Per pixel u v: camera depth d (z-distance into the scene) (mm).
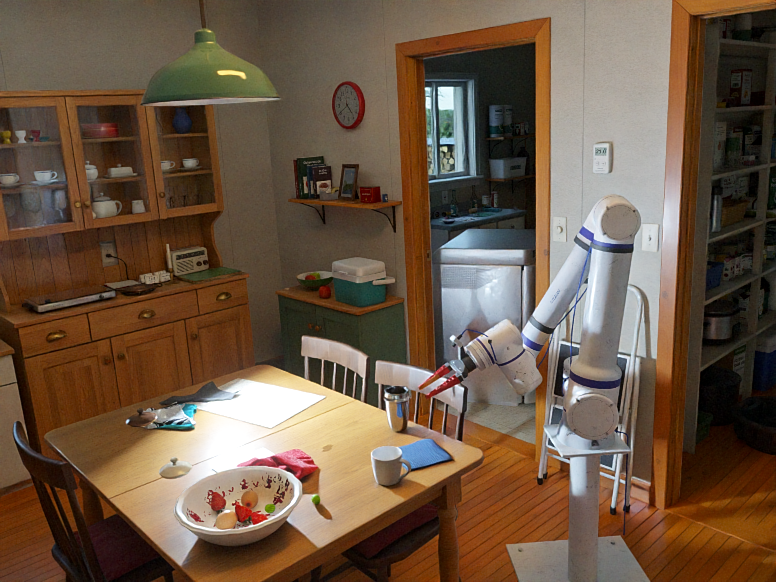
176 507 1646
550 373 3167
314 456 2044
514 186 6593
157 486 1916
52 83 3685
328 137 4183
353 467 1966
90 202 3579
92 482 1957
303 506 1778
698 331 3290
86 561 2086
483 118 6142
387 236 3967
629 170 2793
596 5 2753
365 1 3713
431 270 3936
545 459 3265
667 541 2759
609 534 2827
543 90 2995
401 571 2666
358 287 3753
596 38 2782
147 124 3758
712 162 3092
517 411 4054
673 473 2964
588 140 2901
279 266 4866
